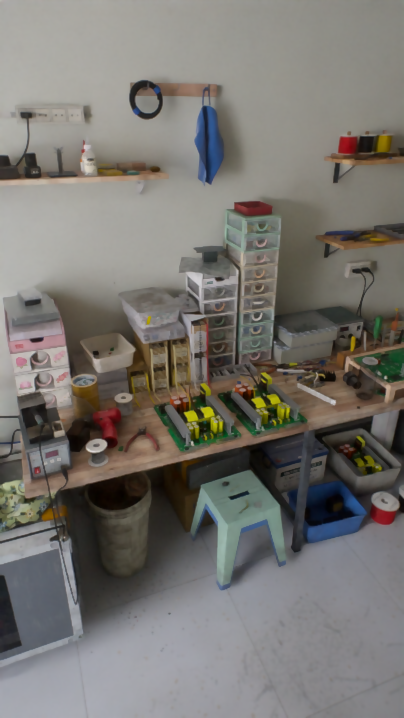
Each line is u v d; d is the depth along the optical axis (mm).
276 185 2065
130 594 1981
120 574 2034
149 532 2267
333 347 2271
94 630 1850
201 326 1883
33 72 1599
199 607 1932
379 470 2526
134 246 1960
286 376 2044
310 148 2048
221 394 1910
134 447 1619
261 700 1638
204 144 1804
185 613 1910
